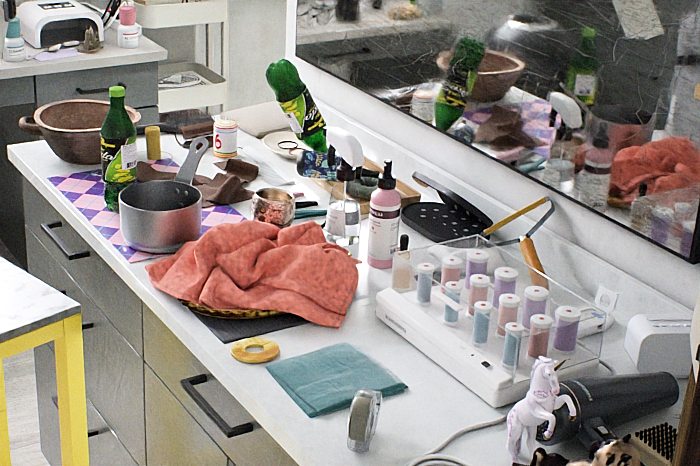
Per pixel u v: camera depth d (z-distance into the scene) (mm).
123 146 2080
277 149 2483
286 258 1867
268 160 2416
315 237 1963
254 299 1819
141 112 3596
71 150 2324
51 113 2427
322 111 2587
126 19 3506
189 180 2074
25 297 2027
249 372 1671
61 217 2293
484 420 1587
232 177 2215
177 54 4301
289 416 1573
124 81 3528
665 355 1678
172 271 1890
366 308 1863
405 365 1709
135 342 2055
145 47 3558
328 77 2570
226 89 4133
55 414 2593
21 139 3605
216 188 2261
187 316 1811
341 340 1766
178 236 1987
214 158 2429
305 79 2658
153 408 2037
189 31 4292
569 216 1980
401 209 2232
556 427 1489
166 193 2090
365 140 2457
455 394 1643
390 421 1574
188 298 1812
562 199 1987
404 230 2144
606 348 1782
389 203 1946
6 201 3885
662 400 1596
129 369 2108
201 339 1749
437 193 2132
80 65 3415
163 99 3990
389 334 1790
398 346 1758
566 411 1489
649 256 1836
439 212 2187
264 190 2104
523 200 2076
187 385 1776
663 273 1817
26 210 2497
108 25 3664
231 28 4378
